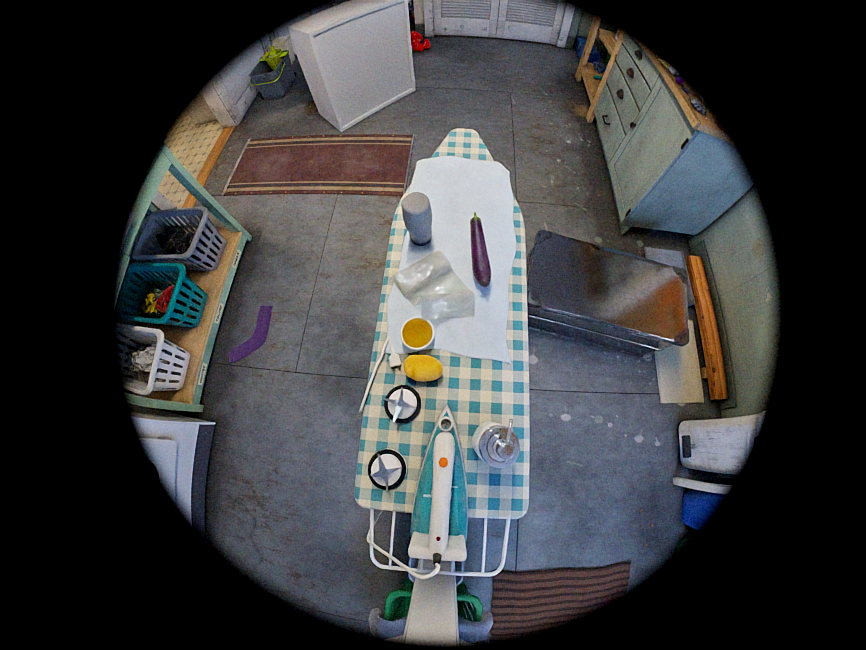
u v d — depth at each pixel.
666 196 1.449
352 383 1.520
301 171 1.996
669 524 1.271
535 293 1.311
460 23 2.495
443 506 0.459
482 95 2.279
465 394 0.657
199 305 1.512
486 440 0.506
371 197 1.916
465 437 0.627
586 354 1.574
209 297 1.556
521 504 0.582
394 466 0.586
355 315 1.644
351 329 1.617
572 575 1.206
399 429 0.632
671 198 1.457
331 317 1.640
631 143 1.584
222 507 1.295
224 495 1.317
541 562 1.240
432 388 0.661
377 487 0.592
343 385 1.517
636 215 1.630
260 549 1.236
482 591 1.198
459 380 0.667
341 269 1.739
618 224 1.857
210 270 1.603
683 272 1.353
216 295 1.560
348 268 1.742
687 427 1.349
